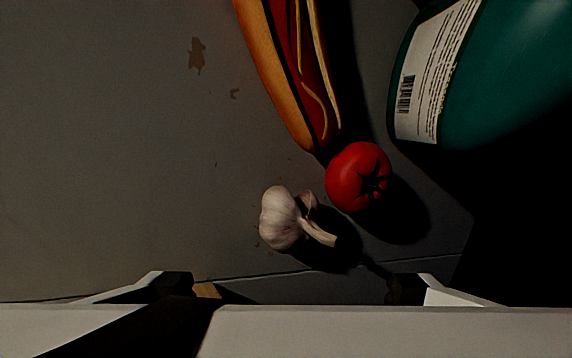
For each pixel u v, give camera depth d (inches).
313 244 11.87
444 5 8.49
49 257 7.80
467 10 7.97
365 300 15.38
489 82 7.62
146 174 7.89
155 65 6.99
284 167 9.68
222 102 7.88
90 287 8.64
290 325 2.32
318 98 7.85
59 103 6.70
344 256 13.04
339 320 2.40
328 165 9.74
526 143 70.08
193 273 10.03
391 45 9.38
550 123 11.51
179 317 2.24
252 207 9.85
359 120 10.08
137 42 6.79
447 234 15.89
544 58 7.13
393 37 9.31
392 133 10.52
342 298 14.42
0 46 6.38
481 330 2.29
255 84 8.04
